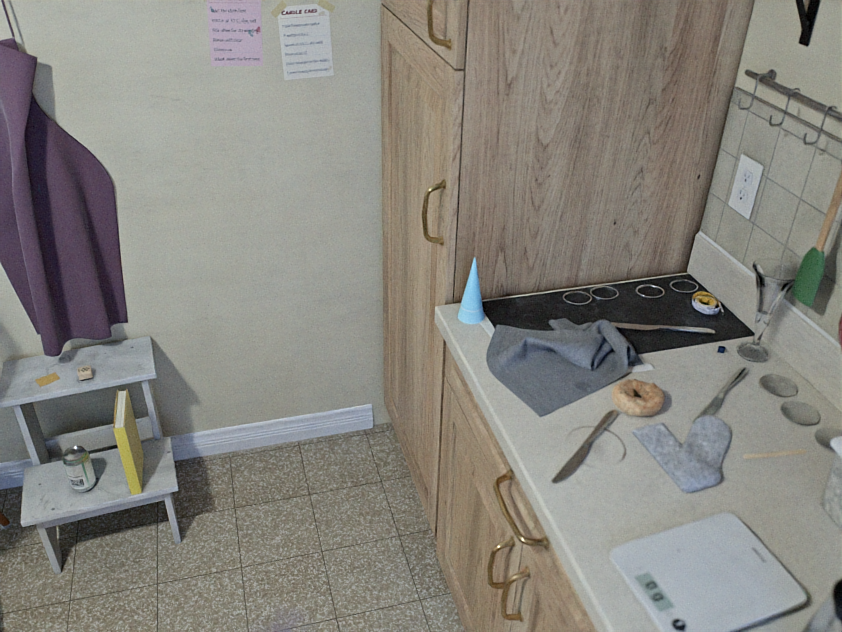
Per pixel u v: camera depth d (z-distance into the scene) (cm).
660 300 167.0
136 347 218.8
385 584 213.1
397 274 208.9
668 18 143.6
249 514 233.2
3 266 201.1
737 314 161.7
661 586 103.1
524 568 138.0
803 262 134.5
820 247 130.3
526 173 153.7
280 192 212.2
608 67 145.8
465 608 185.6
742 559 107.0
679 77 151.0
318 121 204.2
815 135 135.1
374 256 231.4
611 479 122.1
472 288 155.2
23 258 201.4
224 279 222.1
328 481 245.3
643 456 126.6
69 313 207.8
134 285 215.6
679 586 103.1
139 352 216.8
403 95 176.8
